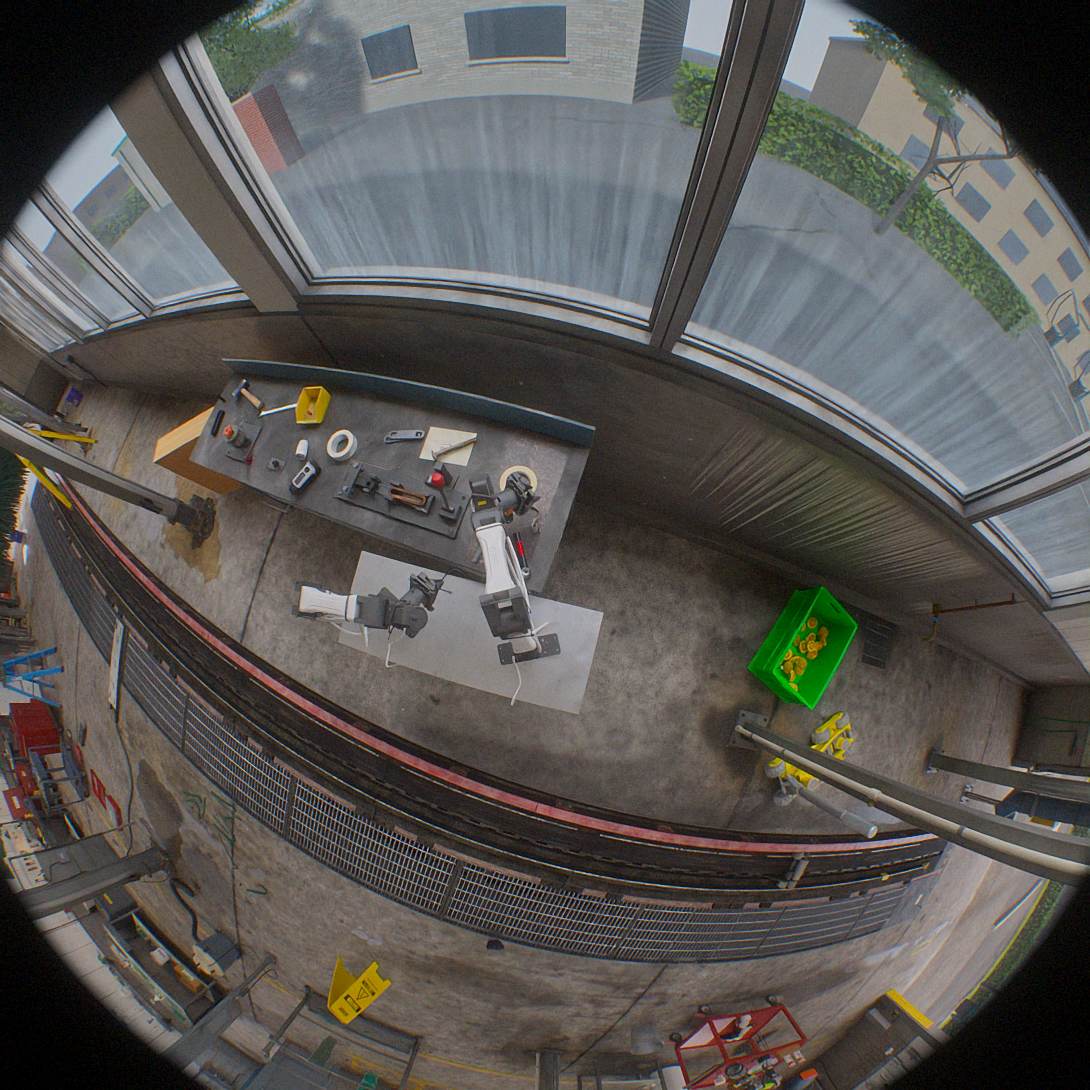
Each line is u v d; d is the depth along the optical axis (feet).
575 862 5.673
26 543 7.501
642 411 3.856
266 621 6.675
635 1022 4.505
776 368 2.839
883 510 3.416
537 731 6.281
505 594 2.657
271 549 6.962
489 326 3.215
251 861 5.518
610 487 6.212
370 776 6.112
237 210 1.732
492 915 6.014
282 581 6.829
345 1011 3.377
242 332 4.072
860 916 4.770
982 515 2.305
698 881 5.477
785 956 4.758
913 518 3.187
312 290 3.157
